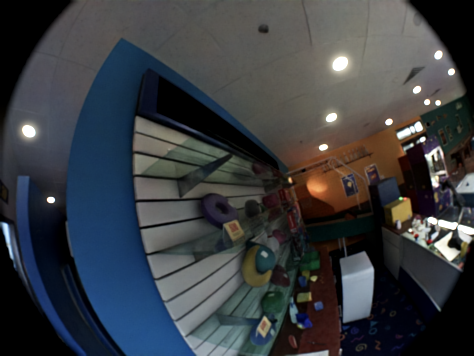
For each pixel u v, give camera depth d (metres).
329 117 1.985
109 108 0.349
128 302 0.218
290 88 1.248
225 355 0.288
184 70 0.806
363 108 1.823
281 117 1.764
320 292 1.009
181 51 0.653
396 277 0.937
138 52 0.495
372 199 2.114
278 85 1.185
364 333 0.530
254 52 0.796
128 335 0.144
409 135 2.829
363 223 2.275
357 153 3.838
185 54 0.685
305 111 1.720
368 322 0.657
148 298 0.275
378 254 1.949
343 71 1.016
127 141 0.407
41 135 0.429
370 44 0.597
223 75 0.954
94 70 0.446
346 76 1.087
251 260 0.650
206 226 0.568
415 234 0.753
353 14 0.367
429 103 1.456
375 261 1.809
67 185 0.193
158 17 0.373
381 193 1.775
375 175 3.538
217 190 0.729
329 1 0.332
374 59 0.765
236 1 0.402
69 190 0.197
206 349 0.260
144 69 0.531
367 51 0.692
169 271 0.346
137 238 0.343
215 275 0.496
